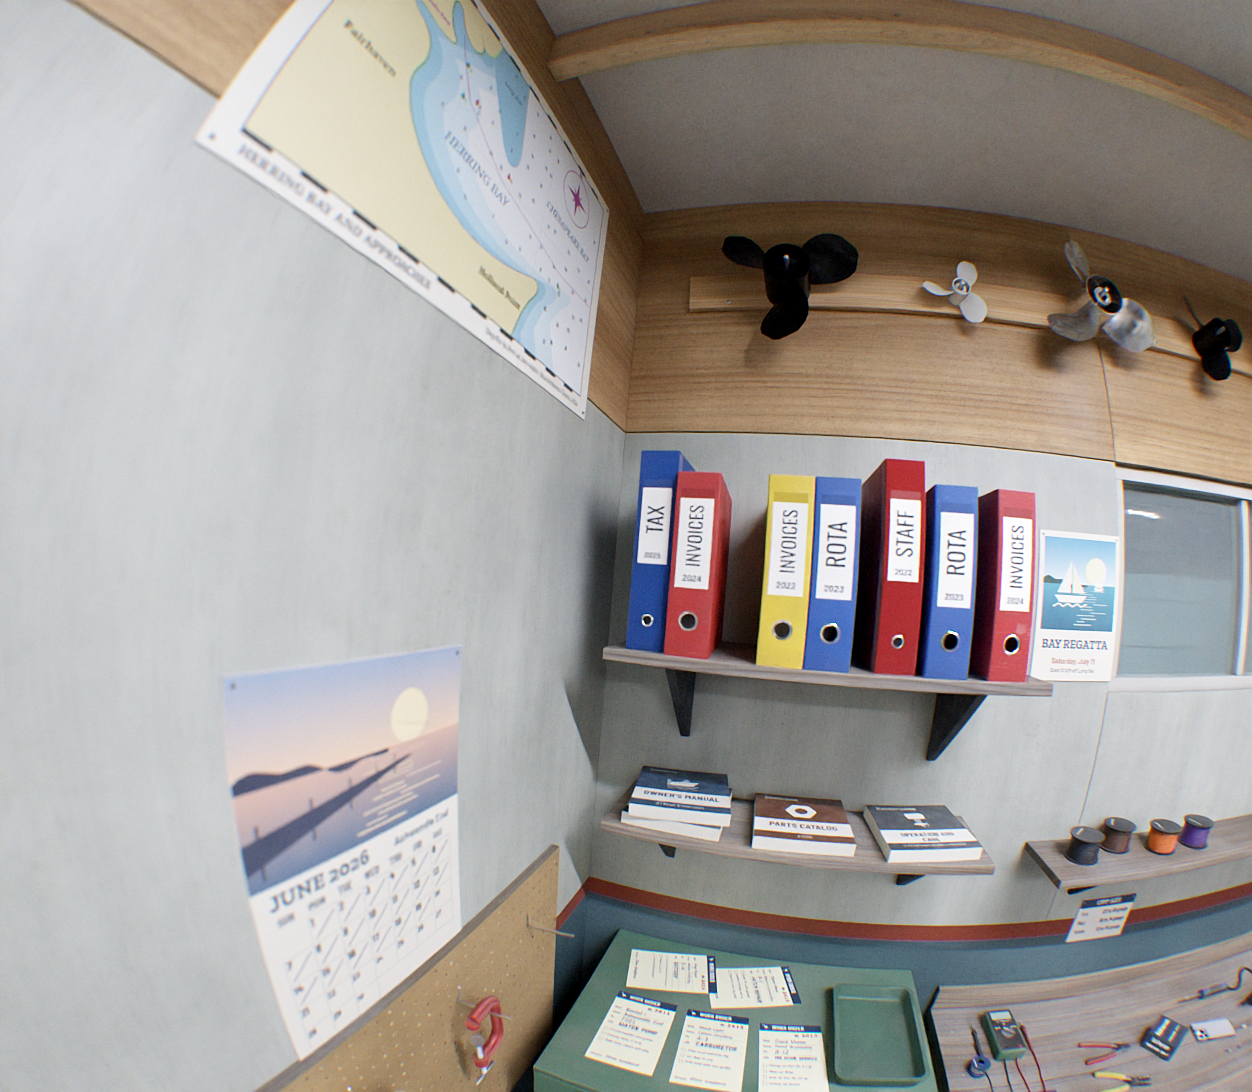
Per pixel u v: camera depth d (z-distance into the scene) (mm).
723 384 1127
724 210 1154
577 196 825
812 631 756
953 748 897
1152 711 718
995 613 657
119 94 129
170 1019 180
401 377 488
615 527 1177
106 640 215
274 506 356
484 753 687
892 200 995
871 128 778
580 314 897
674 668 817
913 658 713
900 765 934
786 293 997
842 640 739
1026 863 794
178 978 205
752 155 951
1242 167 312
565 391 867
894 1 430
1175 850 552
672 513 860
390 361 468
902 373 991
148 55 130
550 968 875
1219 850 469
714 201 1148
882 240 1013
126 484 228
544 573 848
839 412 1036
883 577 737
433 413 546
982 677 671
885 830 801
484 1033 607
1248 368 600
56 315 154
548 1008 864
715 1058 651
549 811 906
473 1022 496
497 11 474
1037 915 756
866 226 1027
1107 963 636
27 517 159
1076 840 678
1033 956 734
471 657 653
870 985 785
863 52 582
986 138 685
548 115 675
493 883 704
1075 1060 441
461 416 598
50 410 166
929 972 830
